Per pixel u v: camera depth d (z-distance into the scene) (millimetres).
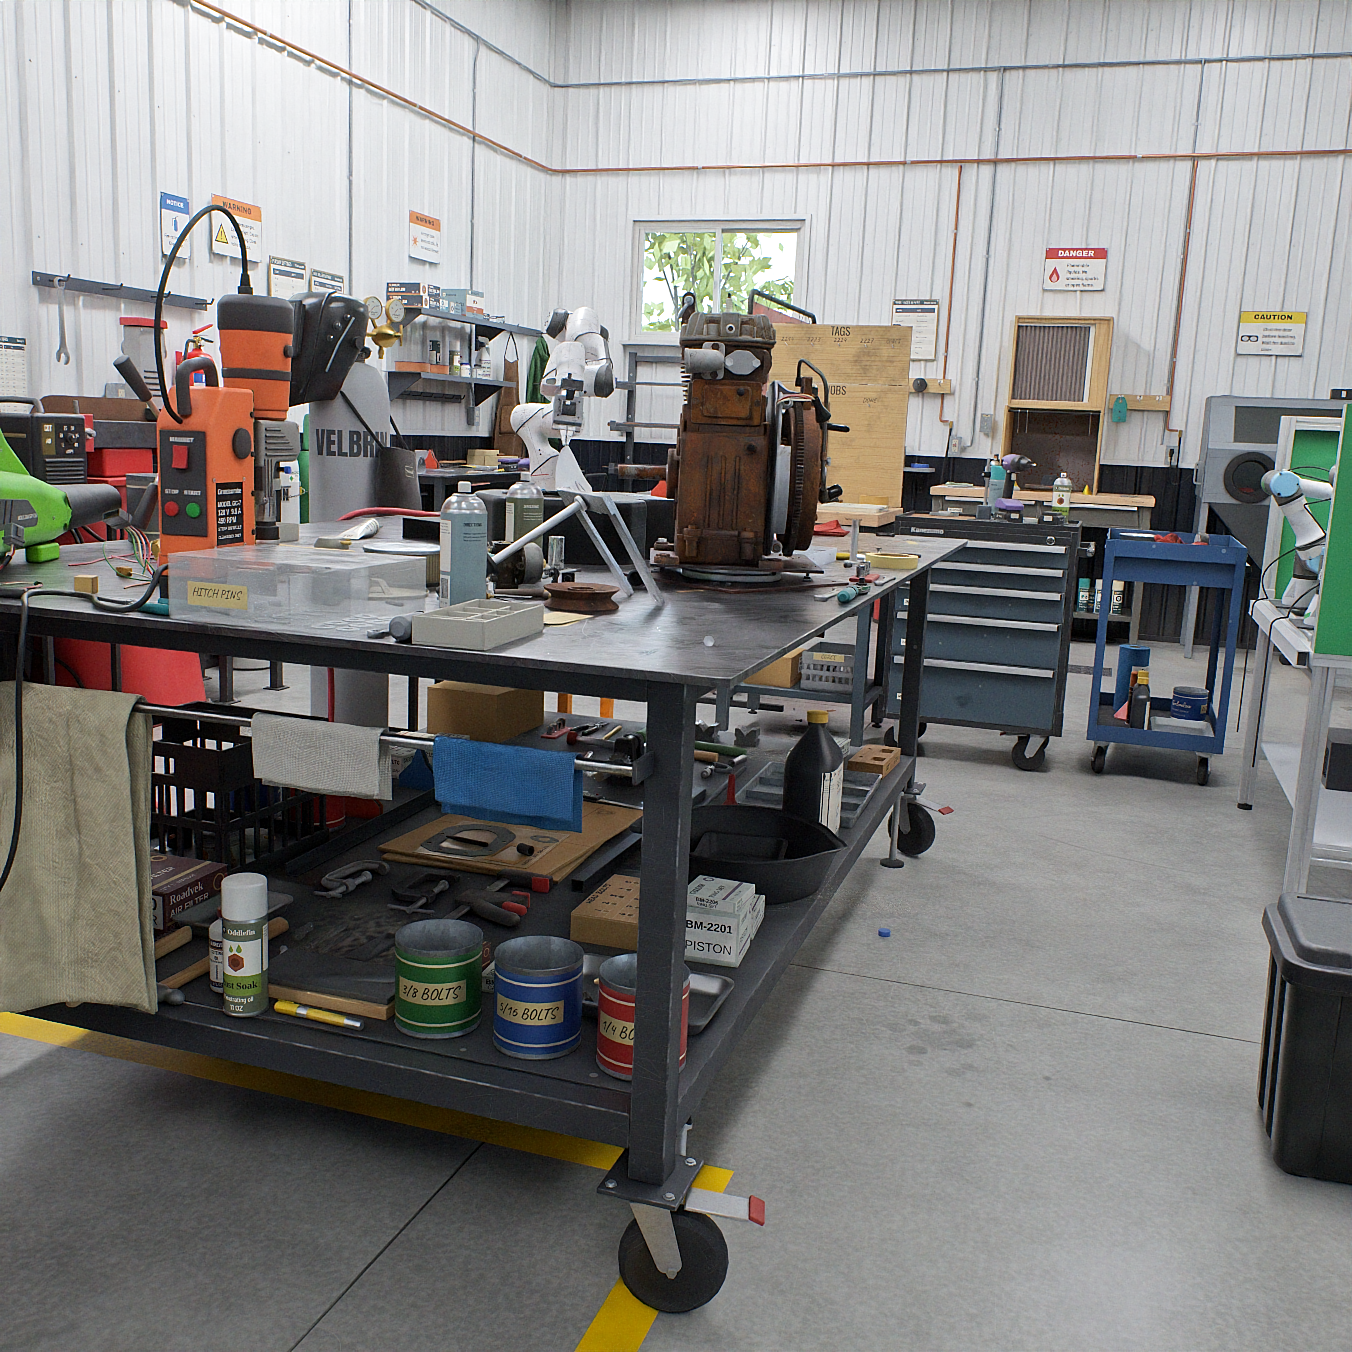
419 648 1602
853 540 2889
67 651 4823
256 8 5977
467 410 8293
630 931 2266
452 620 1594
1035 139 8101
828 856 2568
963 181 8269
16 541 1921
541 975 1838
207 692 5587
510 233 8628
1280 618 3576
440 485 6679
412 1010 1908
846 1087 2433
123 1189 2017
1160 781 4793
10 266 4842
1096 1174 2178
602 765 1602
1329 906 2312
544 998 1845
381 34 6983
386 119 7078
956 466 8557
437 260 7727
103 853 1849
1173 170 7881
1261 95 7666
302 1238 1917
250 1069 2401
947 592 4795
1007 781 4696
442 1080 1817
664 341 8928
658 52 8742
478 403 8320
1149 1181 2164
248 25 5905
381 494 3783
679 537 2323
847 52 8367
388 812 2922
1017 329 7995
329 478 3783
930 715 4886
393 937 2264
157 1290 1790
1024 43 8018
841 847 2593
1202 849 3992
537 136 8865
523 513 2265
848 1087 2433
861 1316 1800
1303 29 7563
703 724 3840
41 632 1914
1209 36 7718
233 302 1882
